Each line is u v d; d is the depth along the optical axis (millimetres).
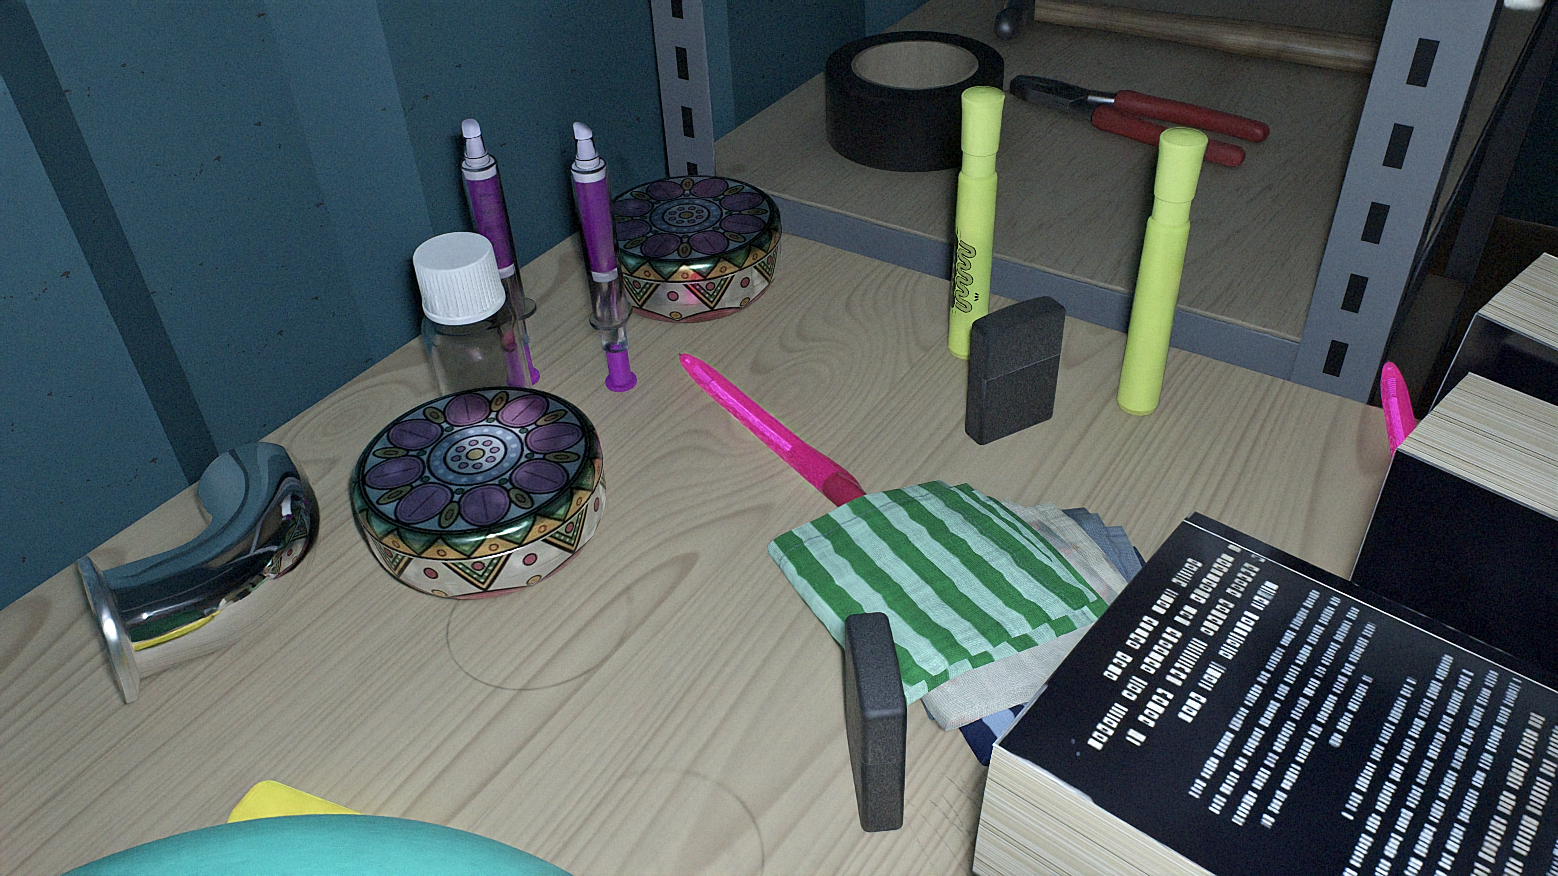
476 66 651
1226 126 791
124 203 550
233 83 576
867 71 819
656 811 371
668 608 436
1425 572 338
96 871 181
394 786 381
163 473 570
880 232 730
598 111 799
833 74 782
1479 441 326
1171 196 448
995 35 949
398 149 631
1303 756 264
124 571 401
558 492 426
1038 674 387
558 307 595
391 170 637
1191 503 468
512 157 695
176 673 421
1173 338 656
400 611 440
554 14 737
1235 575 311
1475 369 361
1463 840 248
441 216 664
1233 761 263
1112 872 259
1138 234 704
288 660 424
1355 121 806
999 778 269
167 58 545
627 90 816
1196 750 265
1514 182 2013
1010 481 482
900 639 396
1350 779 259
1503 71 859
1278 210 719
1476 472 318
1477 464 320
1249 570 313
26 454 512
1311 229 700
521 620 434
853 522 449
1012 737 268
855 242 745
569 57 760
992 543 432
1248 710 274
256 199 606
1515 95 1574
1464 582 330
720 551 458
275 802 358
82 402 525
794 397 530
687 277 548
